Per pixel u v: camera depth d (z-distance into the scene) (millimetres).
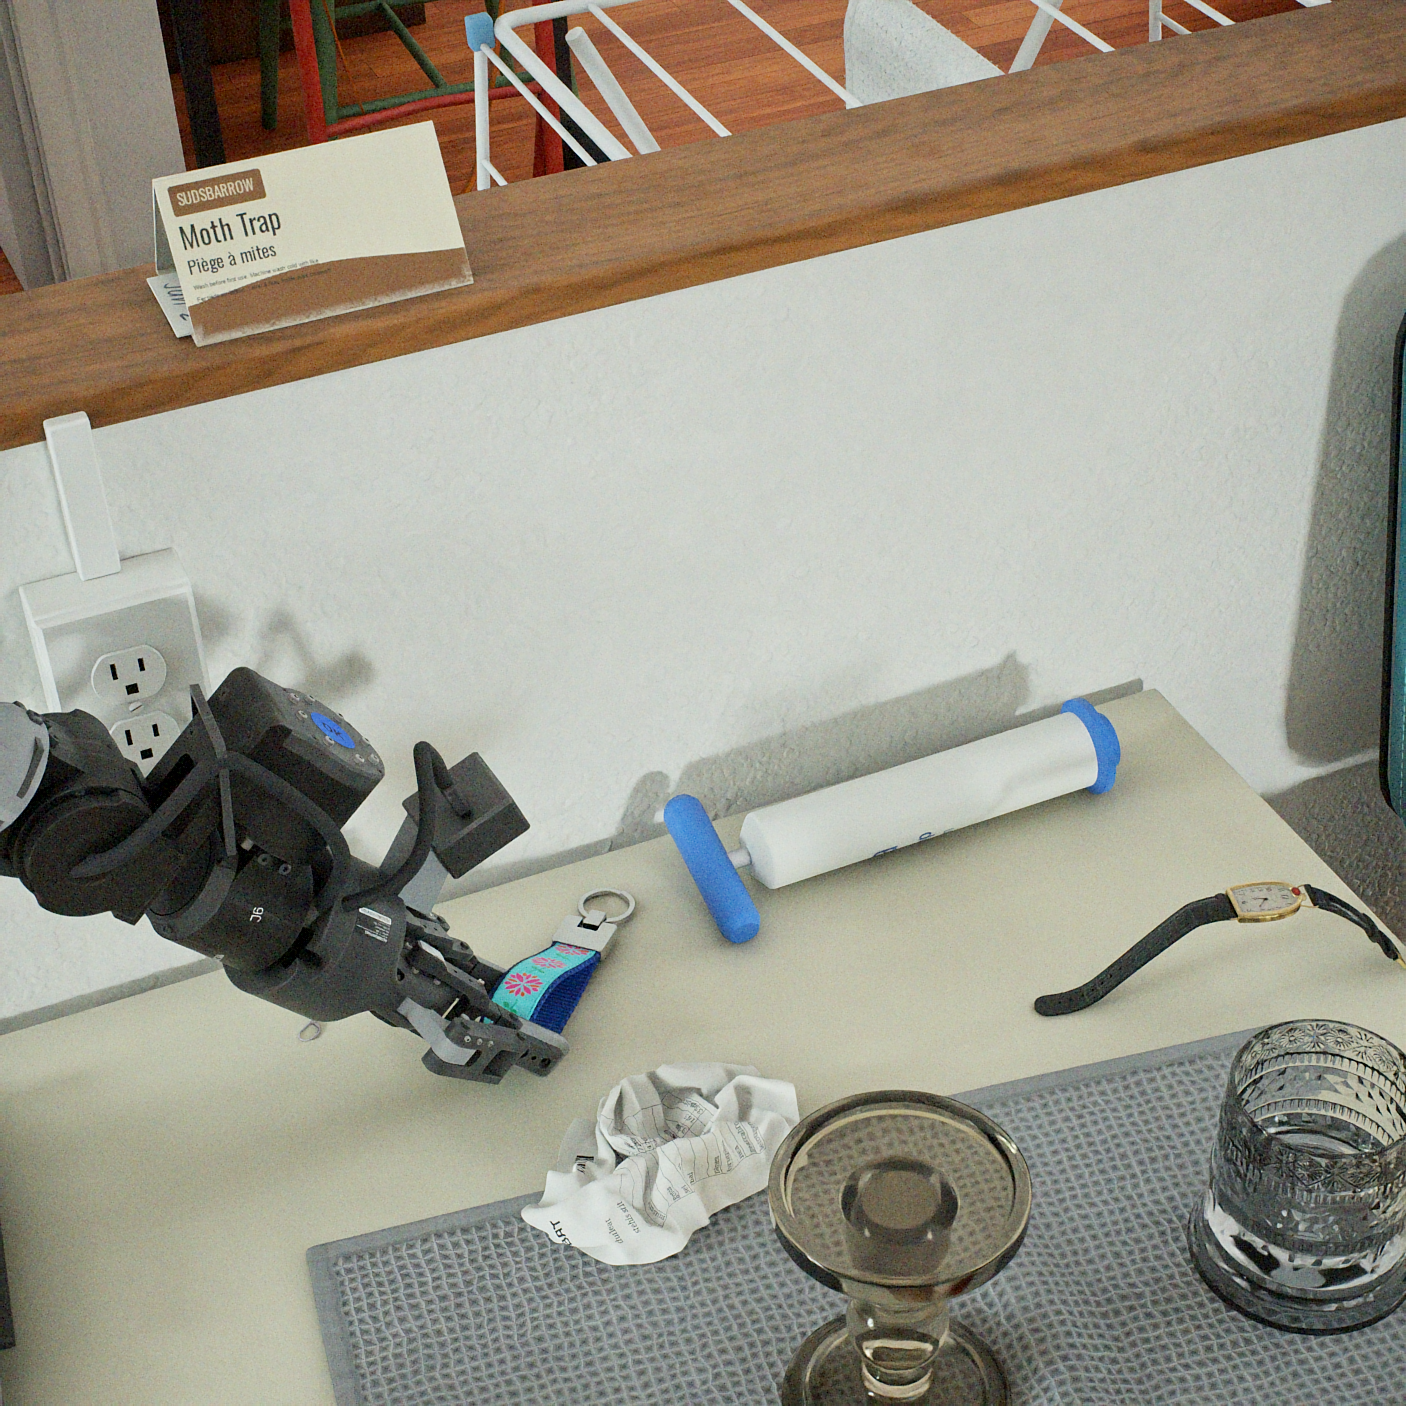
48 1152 1209
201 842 1053
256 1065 1248
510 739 1311
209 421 1138
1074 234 1267
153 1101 1232
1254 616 1475
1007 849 1350
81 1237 1166
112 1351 1113
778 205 1211
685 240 1187
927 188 1218
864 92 1896
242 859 1072
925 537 1342
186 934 1075
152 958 1301
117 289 1174
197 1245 1159
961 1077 1220
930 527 1340
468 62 4093
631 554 1273
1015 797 1346
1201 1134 1180
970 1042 1238
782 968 1286
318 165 1138
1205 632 1467
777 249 1199
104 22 3201
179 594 1143
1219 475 1400
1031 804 1361
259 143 3886
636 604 1292
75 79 3208
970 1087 1215
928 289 1251
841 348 1251
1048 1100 1202
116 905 1036
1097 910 1309
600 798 1358
